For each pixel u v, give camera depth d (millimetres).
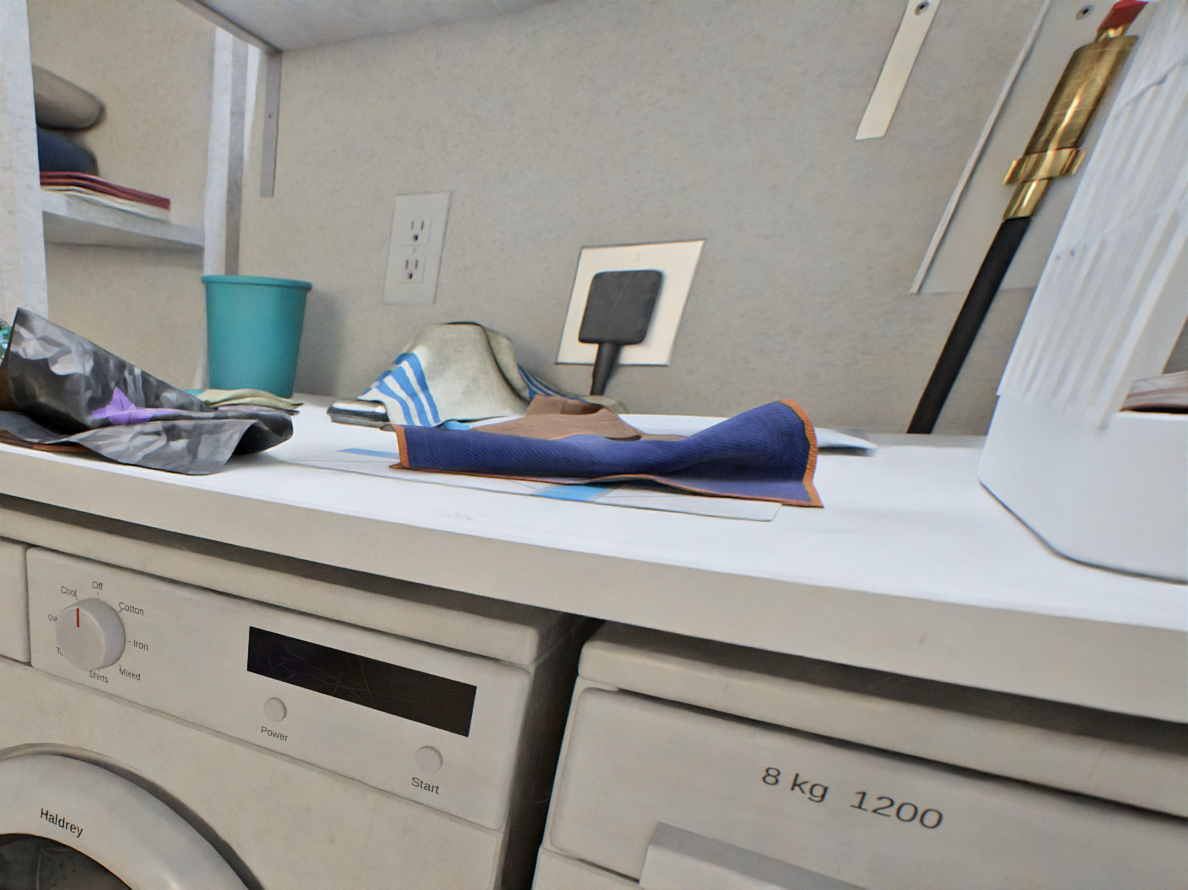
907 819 377
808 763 389
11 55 845
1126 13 717
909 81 826
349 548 404
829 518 421
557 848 462
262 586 521
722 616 329
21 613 652
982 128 812
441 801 492
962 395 853
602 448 504
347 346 1142
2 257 906
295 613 518
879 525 406
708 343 934
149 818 602
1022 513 403
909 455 660
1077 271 442
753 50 869
